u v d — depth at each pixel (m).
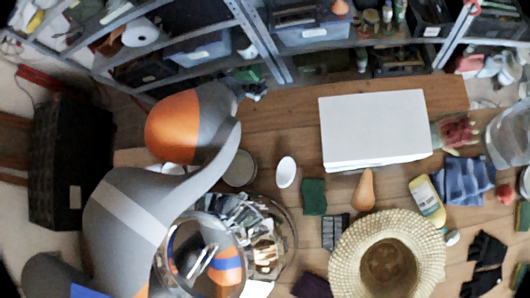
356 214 0.725
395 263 0.658
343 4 1.002
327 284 0.695
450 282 0.586
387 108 0.545
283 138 0.826
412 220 0.590
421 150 0.508
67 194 1.464
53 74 1.776
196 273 0.493
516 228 0.524
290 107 1.201
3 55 1.113
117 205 0.307
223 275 0.477
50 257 0.259
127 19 0.873
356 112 0.564
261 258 0.502
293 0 1.113
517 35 0.838
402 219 0.602
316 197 0.743
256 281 0.493
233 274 0.472
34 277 0.209
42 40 1.260
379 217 0.625
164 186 0.354
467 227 0.605
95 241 0.283
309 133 0.806
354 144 0.555
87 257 1.983
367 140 0.548
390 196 0.704
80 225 1.531
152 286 0.733
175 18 0.948
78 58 1.657
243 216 0.534
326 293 0.690
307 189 0.753
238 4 0.914
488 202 0.593
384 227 0.612
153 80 1.531
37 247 1.490
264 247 0.511
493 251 0.546
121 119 2.067
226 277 0.474
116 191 0.316
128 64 1.402
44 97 1.787
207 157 0.427
